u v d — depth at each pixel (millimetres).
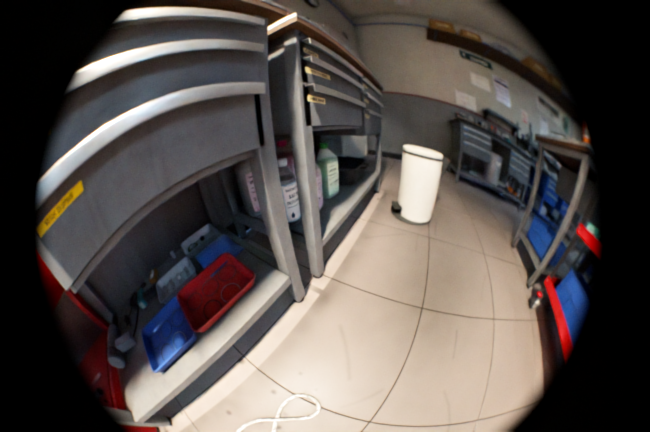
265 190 290
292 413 164
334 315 471
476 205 977
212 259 469
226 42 71
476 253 546
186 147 135
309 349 370
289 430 100
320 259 564
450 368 174
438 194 1180
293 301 529
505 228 613
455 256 579
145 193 96
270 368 304
